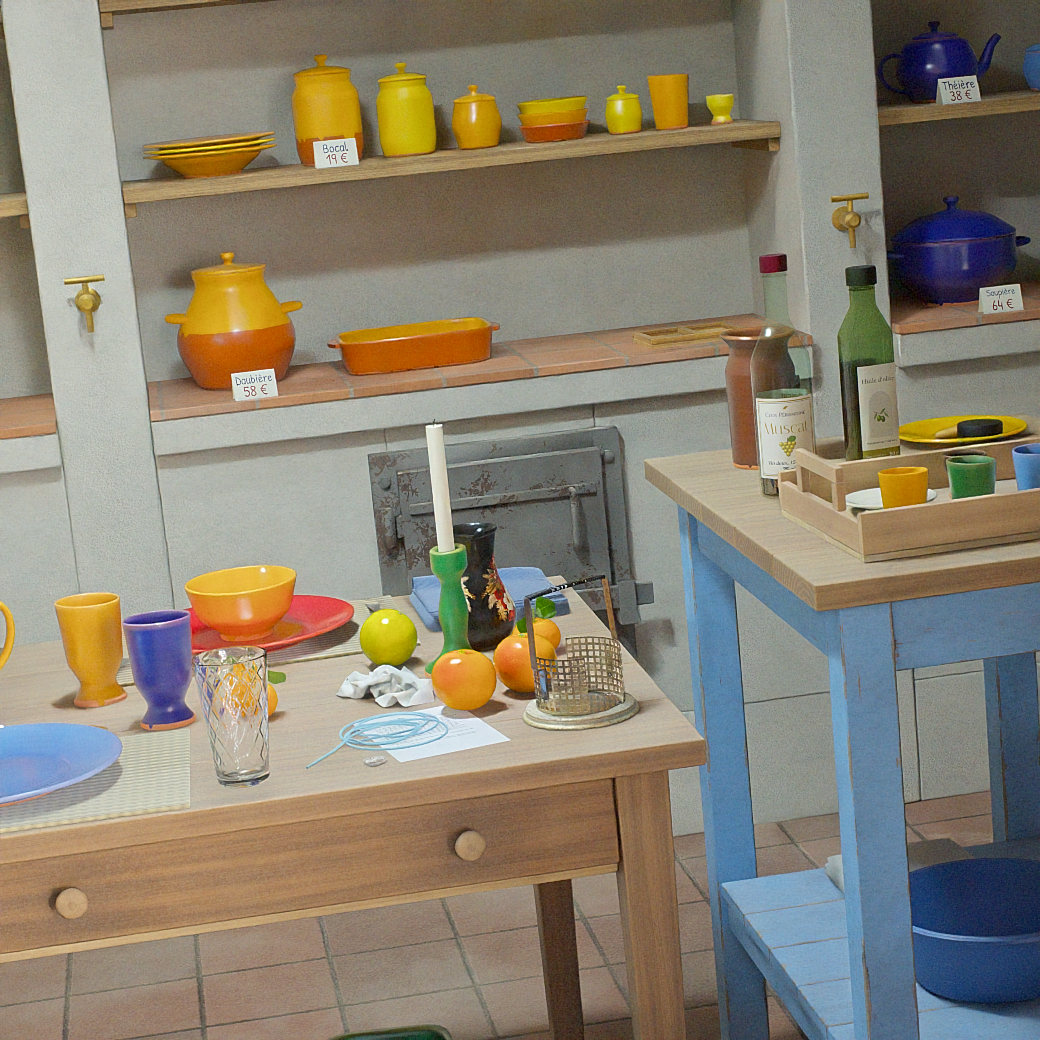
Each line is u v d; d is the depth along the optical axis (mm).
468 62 4503
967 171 4704
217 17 4412
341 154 4213
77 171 4051
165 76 4415
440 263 4564
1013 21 4664
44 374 4479
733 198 4636
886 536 2578
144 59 4404
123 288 4100
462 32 4491
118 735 2738
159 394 4321
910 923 2630
